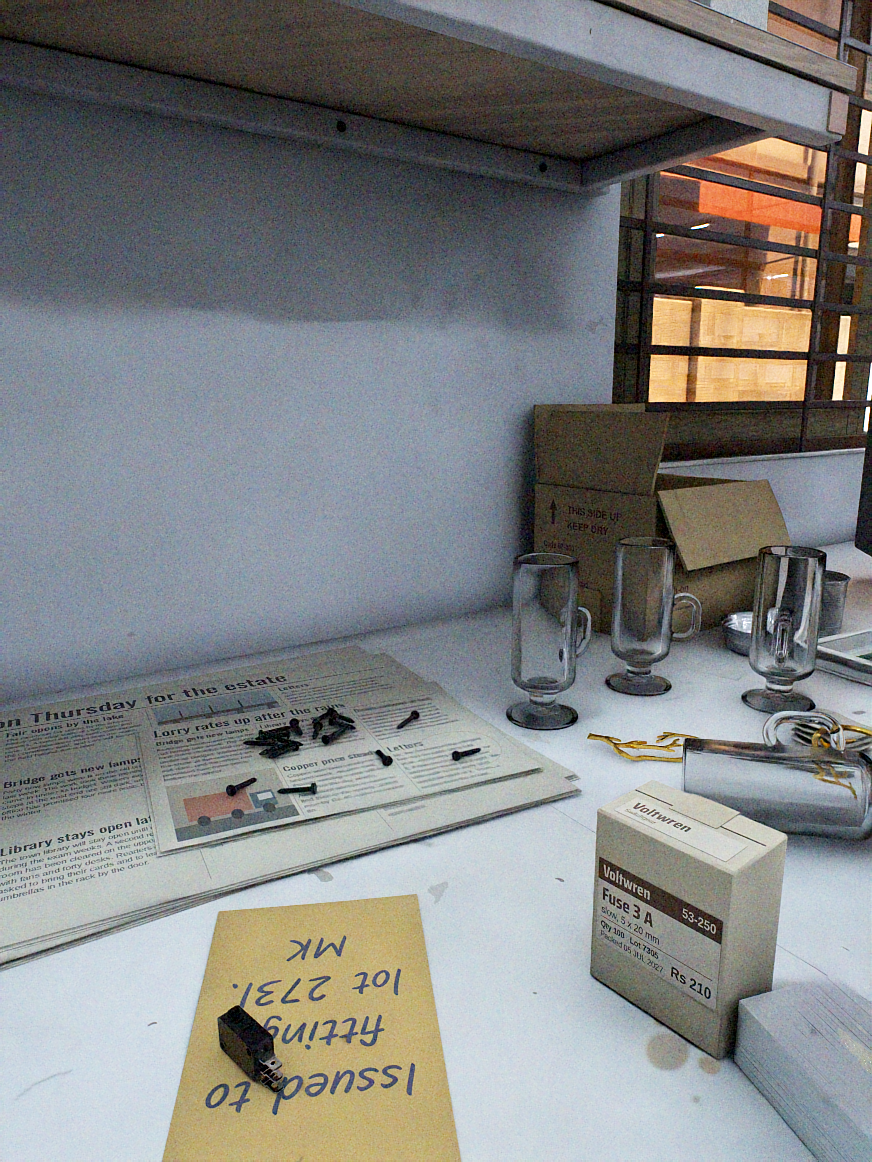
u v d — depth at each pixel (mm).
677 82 638
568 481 962
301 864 475
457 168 902
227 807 537
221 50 664
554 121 838
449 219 922
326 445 887
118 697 741
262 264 811
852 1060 302
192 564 827
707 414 1313
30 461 725
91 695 760
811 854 491
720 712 712
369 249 873
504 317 991
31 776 587
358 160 848
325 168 829
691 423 1296
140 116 724
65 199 703
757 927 340
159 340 768
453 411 974
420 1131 306
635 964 365
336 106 793
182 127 745
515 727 682
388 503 946
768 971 357
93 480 758
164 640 825
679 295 1179
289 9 594
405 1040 349
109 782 577
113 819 526
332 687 765
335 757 611
